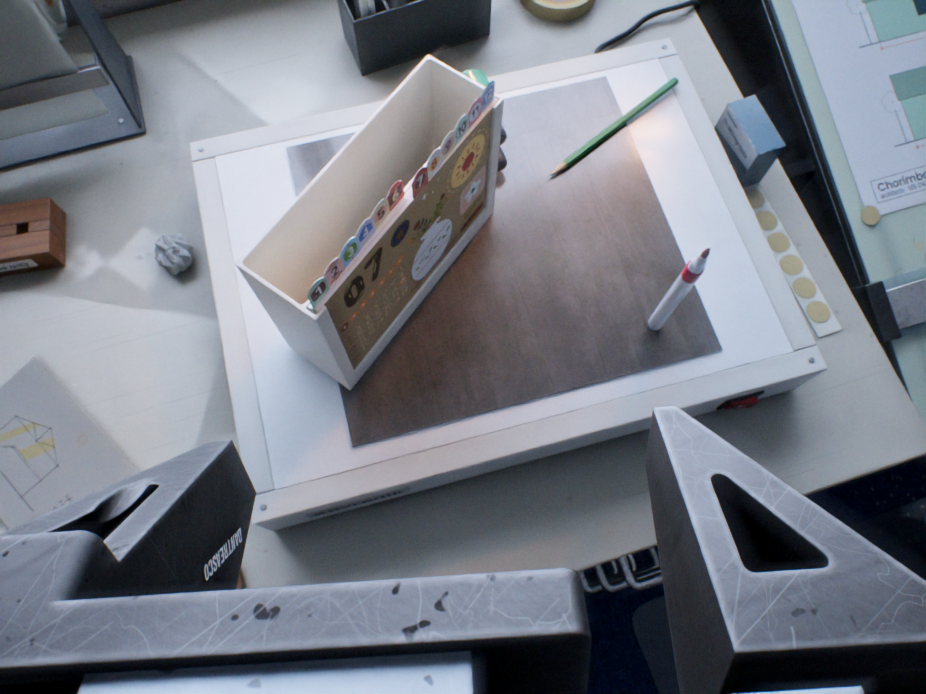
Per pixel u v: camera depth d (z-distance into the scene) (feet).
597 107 2.171
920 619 0.297
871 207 2.489
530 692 0.253
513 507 1.960
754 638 0.297
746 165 2.192
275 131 2.150
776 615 0.304
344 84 2.460
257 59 2.498
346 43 2.523
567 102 2.178
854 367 2.100
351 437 1.816
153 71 2.481
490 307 1.941
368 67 2.442
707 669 0.338
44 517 0.333
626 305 1.942
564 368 1.880
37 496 1.968
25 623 0.243
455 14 2.379
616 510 1.957
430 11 2.324
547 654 0.233
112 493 0.355
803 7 2.550
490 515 1.953
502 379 1.869
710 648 0.330
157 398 2.069
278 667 0.231
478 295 1.953
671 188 2.080
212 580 0.375
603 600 4.653
